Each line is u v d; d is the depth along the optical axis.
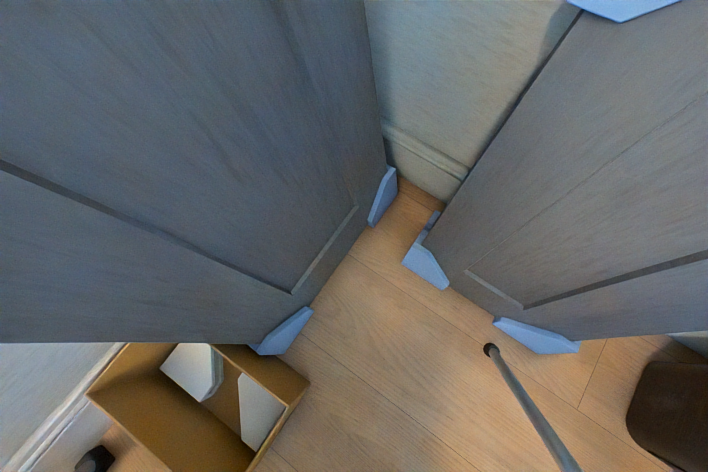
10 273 0.172
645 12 0.164
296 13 0.237
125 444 0.545
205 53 0.203
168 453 0.415
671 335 0.571
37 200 0.165
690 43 0.172
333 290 0.616
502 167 0.304
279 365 0.541
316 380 0.568
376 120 0.437
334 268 0.603
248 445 0.498
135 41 0.170
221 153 0.253
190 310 0.308
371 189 0.556
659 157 0.226
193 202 0.254
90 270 0.206
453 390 0.558
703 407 0.443
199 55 0.200
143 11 0.167
